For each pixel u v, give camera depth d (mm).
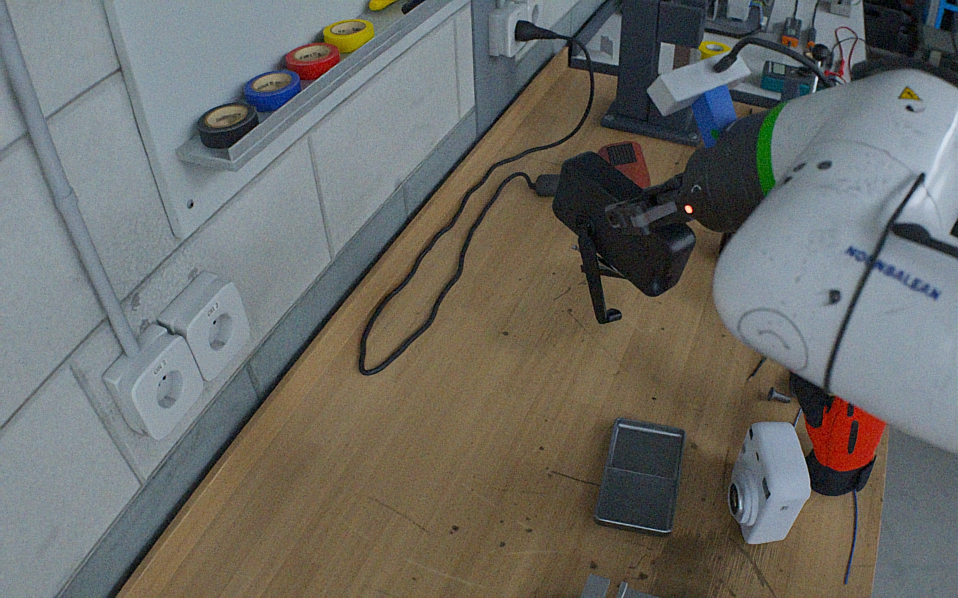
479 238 1196
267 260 862
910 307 312
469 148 1337
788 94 1352
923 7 4285
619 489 847
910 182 357
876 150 367
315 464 885
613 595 752
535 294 1097
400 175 1120
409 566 785
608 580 720
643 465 870
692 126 1418
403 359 1009
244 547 800
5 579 567
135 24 551
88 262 581
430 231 1200
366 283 1048
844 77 1642
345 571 780
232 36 668
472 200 1272
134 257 655
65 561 642
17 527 575
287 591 761
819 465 811
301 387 949
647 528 793
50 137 505
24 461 573
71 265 582
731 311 381
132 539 736
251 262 833
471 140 1335
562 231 1204
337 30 794
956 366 298
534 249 1172
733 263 375
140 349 669
